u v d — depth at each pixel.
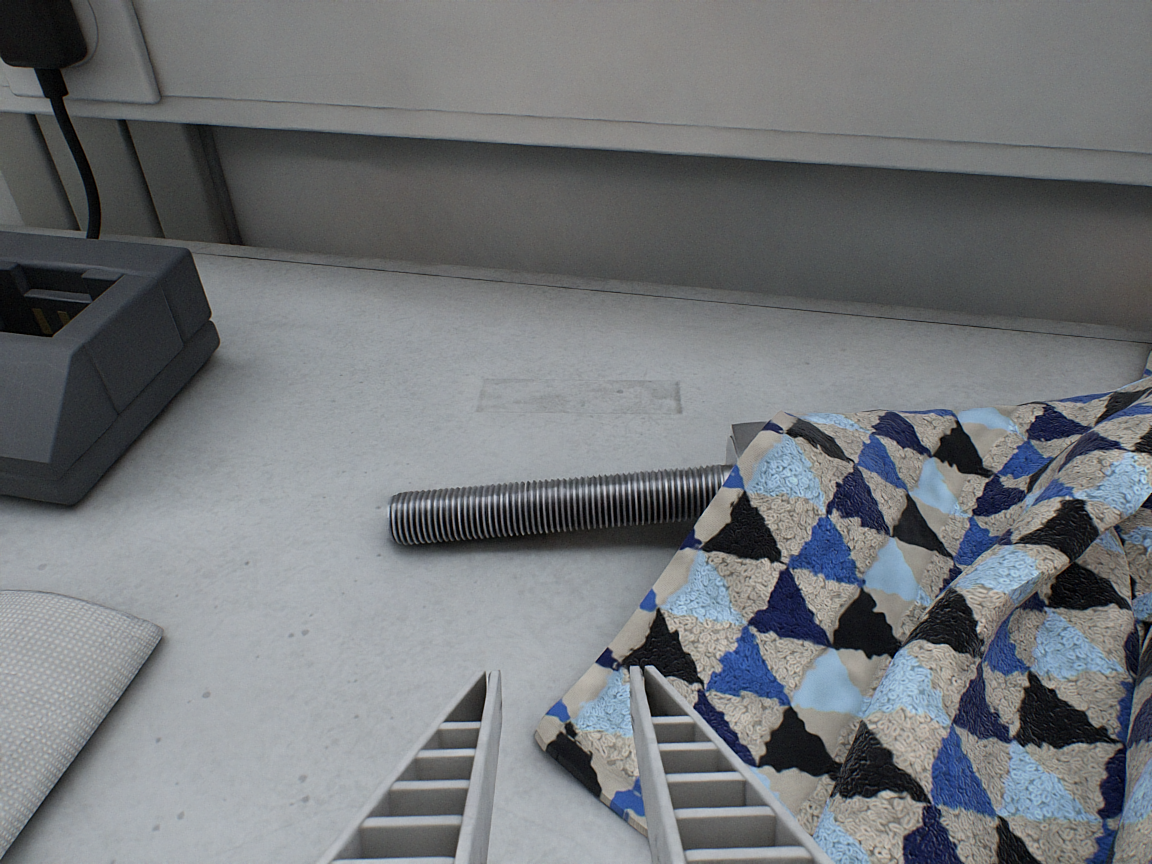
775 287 0.518
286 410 0.358
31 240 0.362
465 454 0.335
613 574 0.286
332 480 0.324
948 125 0.370
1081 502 0.238
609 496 0.284
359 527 0.305
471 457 0.333
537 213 0.522
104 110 0.457
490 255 0.547
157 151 0.532
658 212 0.505
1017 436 0.309
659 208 0.503
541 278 0.441
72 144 0.440
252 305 0.425
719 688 0.245
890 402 0.355
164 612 0.277
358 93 0.418
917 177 0.461
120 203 0.562
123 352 0.323
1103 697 0.227
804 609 0.255
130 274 0.339
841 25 0.355
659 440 0.339
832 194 0.476
